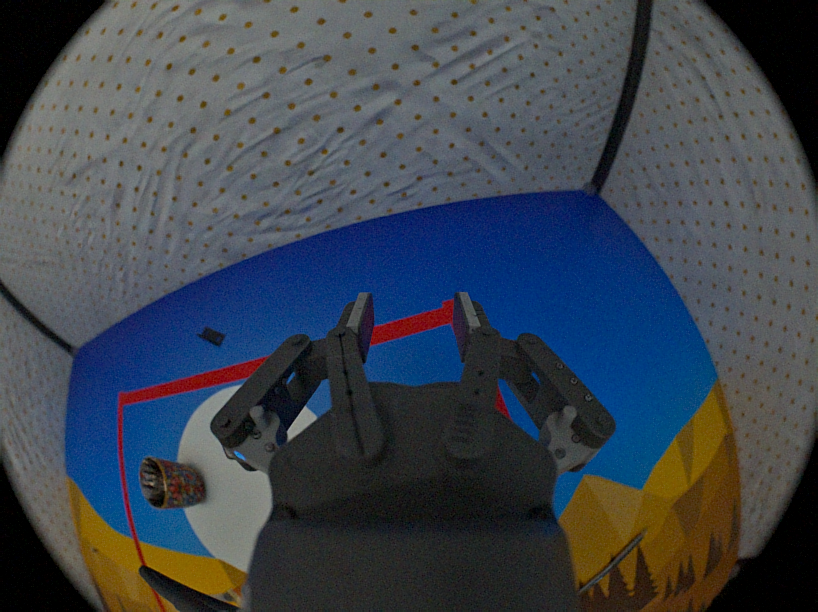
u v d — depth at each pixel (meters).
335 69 0.244
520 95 0.328
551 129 0.398
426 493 0.053
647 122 0.290
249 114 0.255
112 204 0.222
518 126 0.388
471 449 0.055
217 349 0.370
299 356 0.099
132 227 0.284
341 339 0.106
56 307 0.232
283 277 0.440
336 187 0.421
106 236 0.253
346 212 0.474
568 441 0.066
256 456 0.065
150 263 0.366
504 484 0.053
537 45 0.233
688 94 0.135
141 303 0.427
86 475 0.173
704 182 0.215
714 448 0.184
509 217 0.495
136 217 0.276
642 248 0.451
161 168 0.243
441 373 0.340
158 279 0.407
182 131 0.219
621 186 0.468
